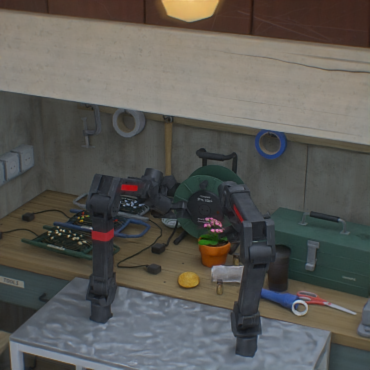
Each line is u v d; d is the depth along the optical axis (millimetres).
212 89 868
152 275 3003
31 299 3153
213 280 2976
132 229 3341
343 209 3177
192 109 885
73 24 906
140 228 3350
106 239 2615
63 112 3525
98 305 2680
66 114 3523
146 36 877
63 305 2794
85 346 2577
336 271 2896
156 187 2859
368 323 2683
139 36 880
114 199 2580
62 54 925
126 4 895
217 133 3276
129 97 910
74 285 2915
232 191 2506
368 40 809
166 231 3328
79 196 3534
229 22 856
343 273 2886
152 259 3113
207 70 863
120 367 2497
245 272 2402
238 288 2926
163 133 3371
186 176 3397
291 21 830
